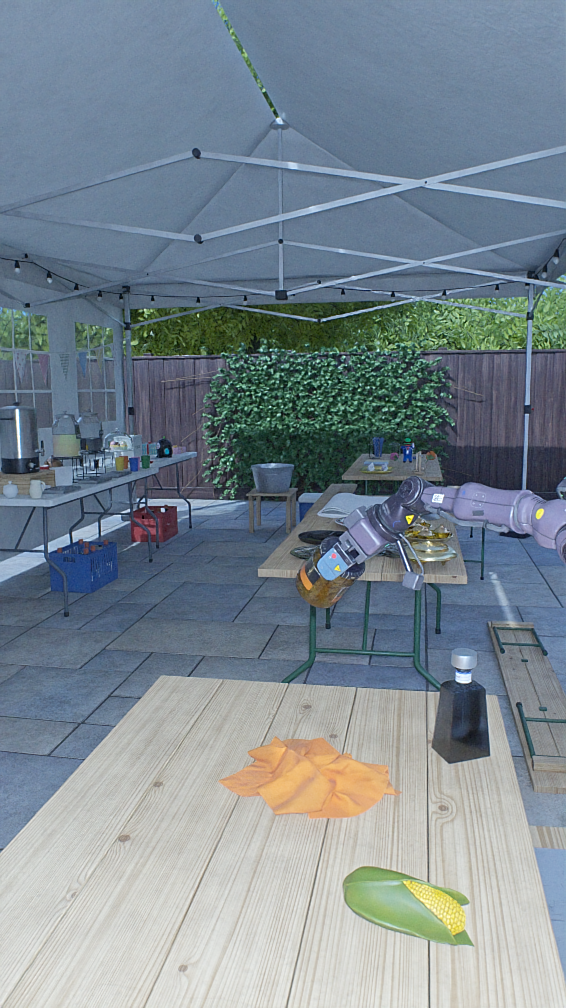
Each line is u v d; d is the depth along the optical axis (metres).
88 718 3.032
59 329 6.145
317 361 8.576
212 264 6.822
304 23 3.154
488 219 5.261
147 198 5.251
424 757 1.190
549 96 2.932
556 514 0.882
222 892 0.868
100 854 0.942
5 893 0.864
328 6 2.882
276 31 3.402
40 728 2.940
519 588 4.948
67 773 2.587
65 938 0.791
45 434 5.992
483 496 0.983
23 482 4.343
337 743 1.243
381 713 1.357
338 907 0.840
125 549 6.317
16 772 2.592
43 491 4.372
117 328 7.346
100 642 3.964
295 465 8.804
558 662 3.594
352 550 1.221
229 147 5.034
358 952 0.769
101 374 6.826
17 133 3.695
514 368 8.315
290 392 8.692
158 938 0.792
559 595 4.775
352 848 0.952
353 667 3.574
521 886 0.870
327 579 1.161
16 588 5.077
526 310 31.707
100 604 4.677
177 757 1.199
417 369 8.382
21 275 5.529
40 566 5.721
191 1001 0.706
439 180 3.002
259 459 8.913
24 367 5.480
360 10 2.795
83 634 4.096
